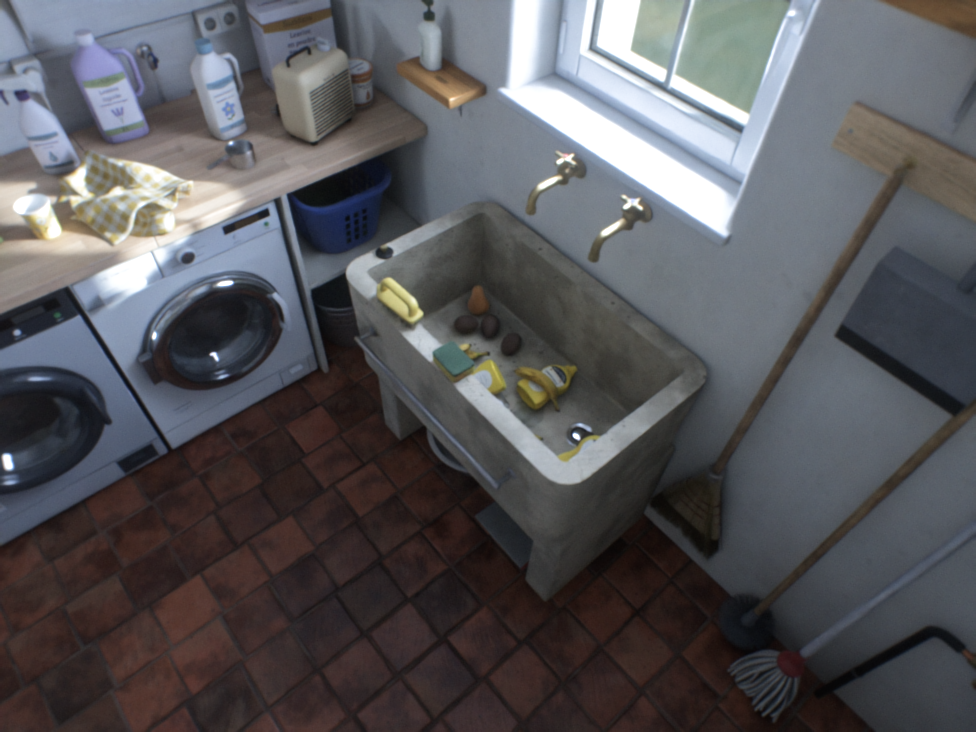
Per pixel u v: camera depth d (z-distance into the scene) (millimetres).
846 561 1662
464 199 2188
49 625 1993
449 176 2188
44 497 2111
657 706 1939
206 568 2128
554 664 1992
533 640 2033
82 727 1832
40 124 1769
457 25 1778
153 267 1853
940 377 1137
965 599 1439
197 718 1860
